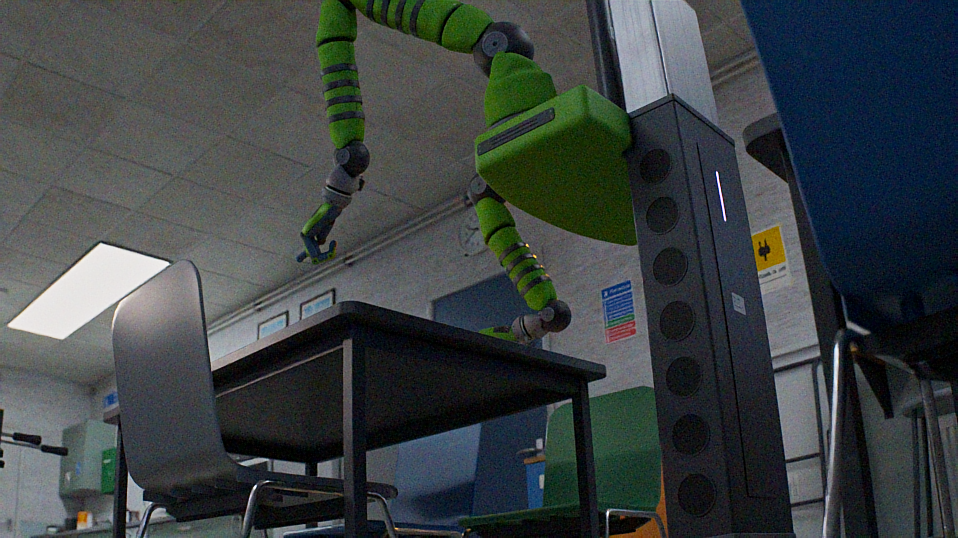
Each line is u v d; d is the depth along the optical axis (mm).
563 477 2560
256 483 1426
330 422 2344
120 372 1707
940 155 679
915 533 2557
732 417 1349
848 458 893
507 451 4681
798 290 3688
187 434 1502
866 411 3321
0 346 7987
